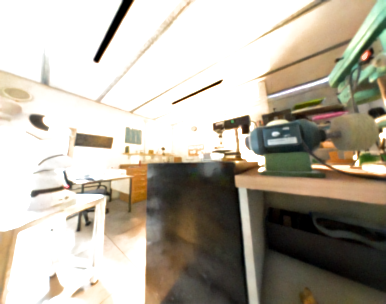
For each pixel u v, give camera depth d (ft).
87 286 2.343
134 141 9.317
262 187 0.820
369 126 0.652
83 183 4.489
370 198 0.552
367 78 1.221
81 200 2.414
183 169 1.408
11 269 1.425
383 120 0.946
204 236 1.151
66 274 2.607
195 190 1.271
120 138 8.489
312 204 1.576
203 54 4.393
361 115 0.699
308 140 0.779
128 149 8.187
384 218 1.244
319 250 1.125
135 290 2.250
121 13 2.996
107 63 4.698
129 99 7.419
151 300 1.518
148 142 10.365
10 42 3.813
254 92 6.949
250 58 4.613
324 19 3.370
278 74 5.518
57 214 1.875
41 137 2.054
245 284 0.942
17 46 3.947
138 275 2.547
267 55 4.496
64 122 6.269
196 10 3.104
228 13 3.183
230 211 1.024
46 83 5.810
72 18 3.218
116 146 8.210
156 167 1.738
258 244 1.076
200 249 1.164
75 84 5.902
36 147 2.033
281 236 1.308
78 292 2.237
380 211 1.263
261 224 1.352
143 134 10.053
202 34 3.697
